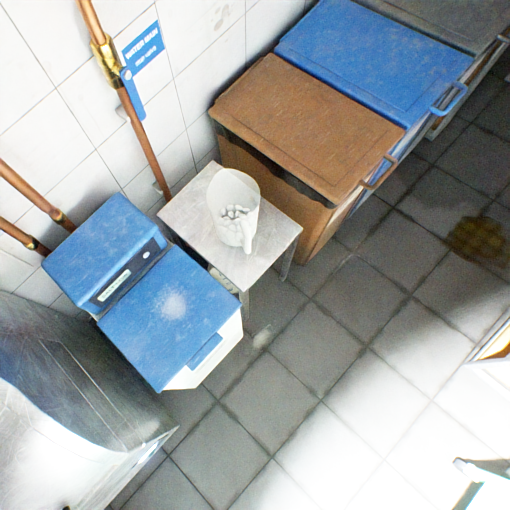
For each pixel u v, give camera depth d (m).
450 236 1.520
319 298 1.516
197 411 1.444
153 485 1.382
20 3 0.593
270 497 1.316
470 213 1.539
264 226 1.085
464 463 1.218
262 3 1.020
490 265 1.461
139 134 0.923
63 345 1.005
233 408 1.428
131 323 0.949
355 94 1.021
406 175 1.633
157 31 0.818
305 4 1.176
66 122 0.803
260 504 1.314
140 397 1.204
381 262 1.526
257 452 1.368
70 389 0.796
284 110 1.032
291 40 1.114
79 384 0.862
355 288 1.507
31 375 0.700
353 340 1.444
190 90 1.038
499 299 1.417
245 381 1.454
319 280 1.539
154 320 0.943
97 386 0.956
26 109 0.715
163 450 1.416
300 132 1.002
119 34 0.756
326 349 1.448
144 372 0.904
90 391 0.883
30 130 0.751
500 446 1.270
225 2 0.915
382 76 1.021
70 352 1.000
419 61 1.019
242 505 1.320
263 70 1.093
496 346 1.310
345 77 1.038
